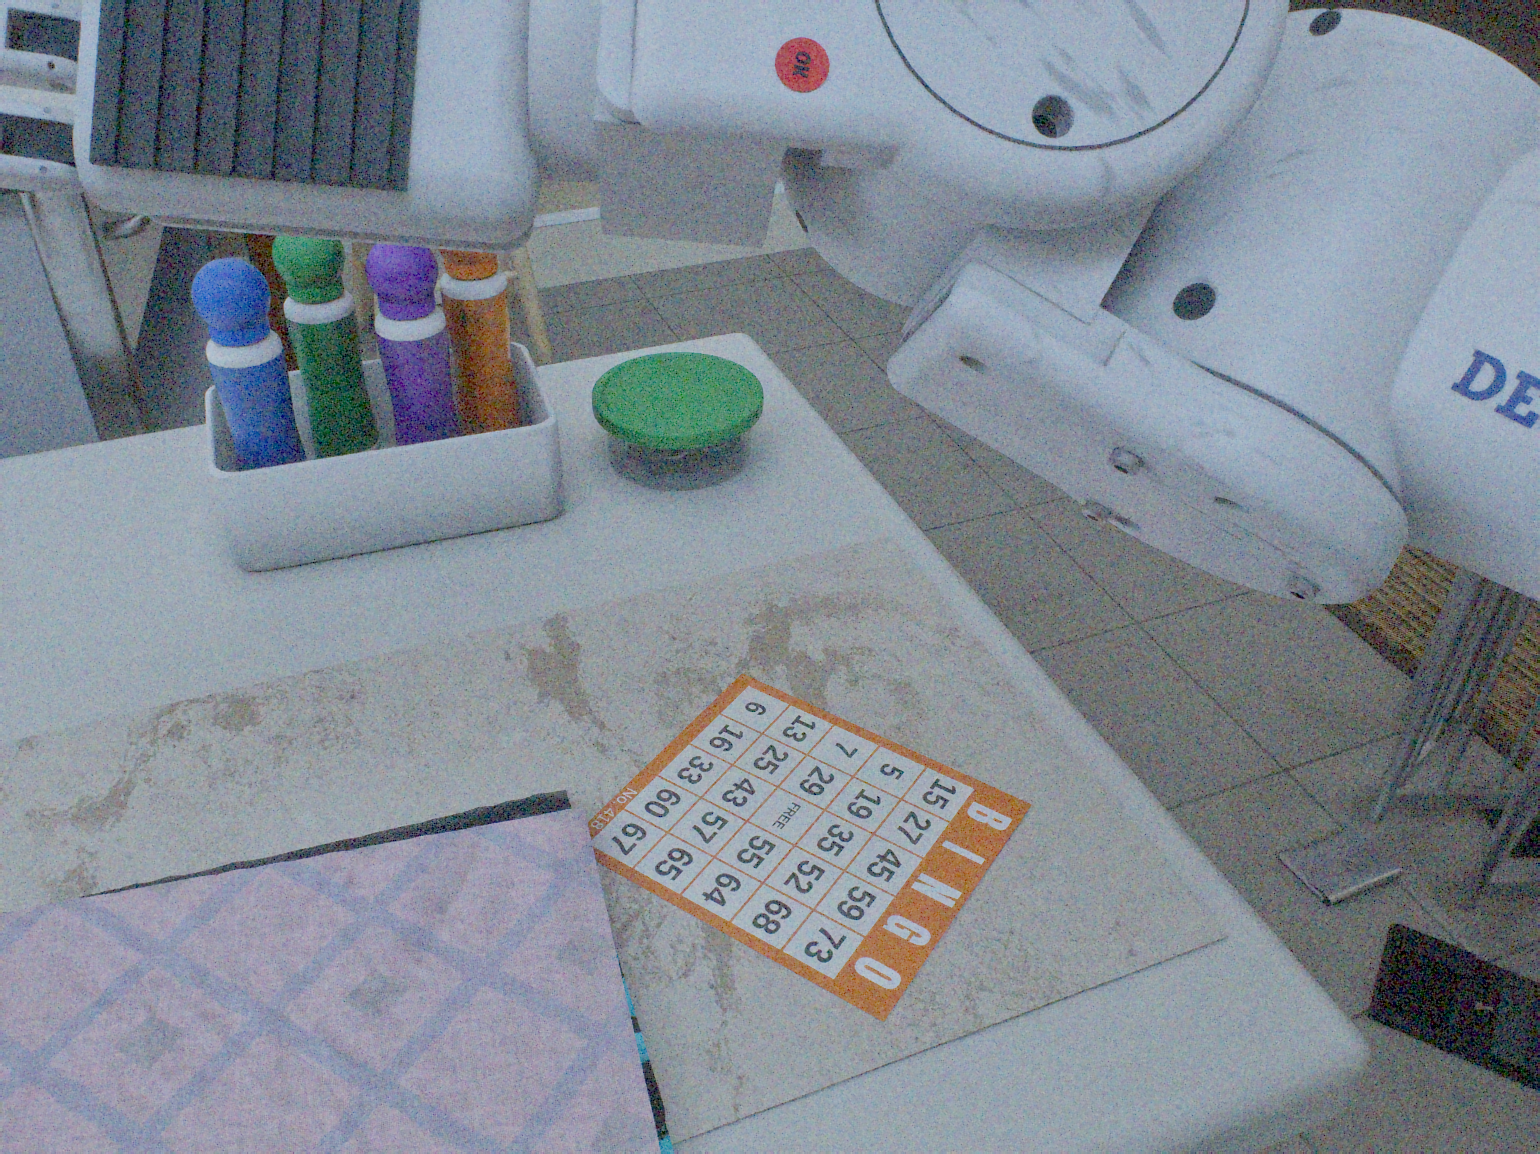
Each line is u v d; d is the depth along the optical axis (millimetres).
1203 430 236
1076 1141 431
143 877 510
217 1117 419
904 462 2158
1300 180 244
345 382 677
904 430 2239
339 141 245
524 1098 426
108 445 763
